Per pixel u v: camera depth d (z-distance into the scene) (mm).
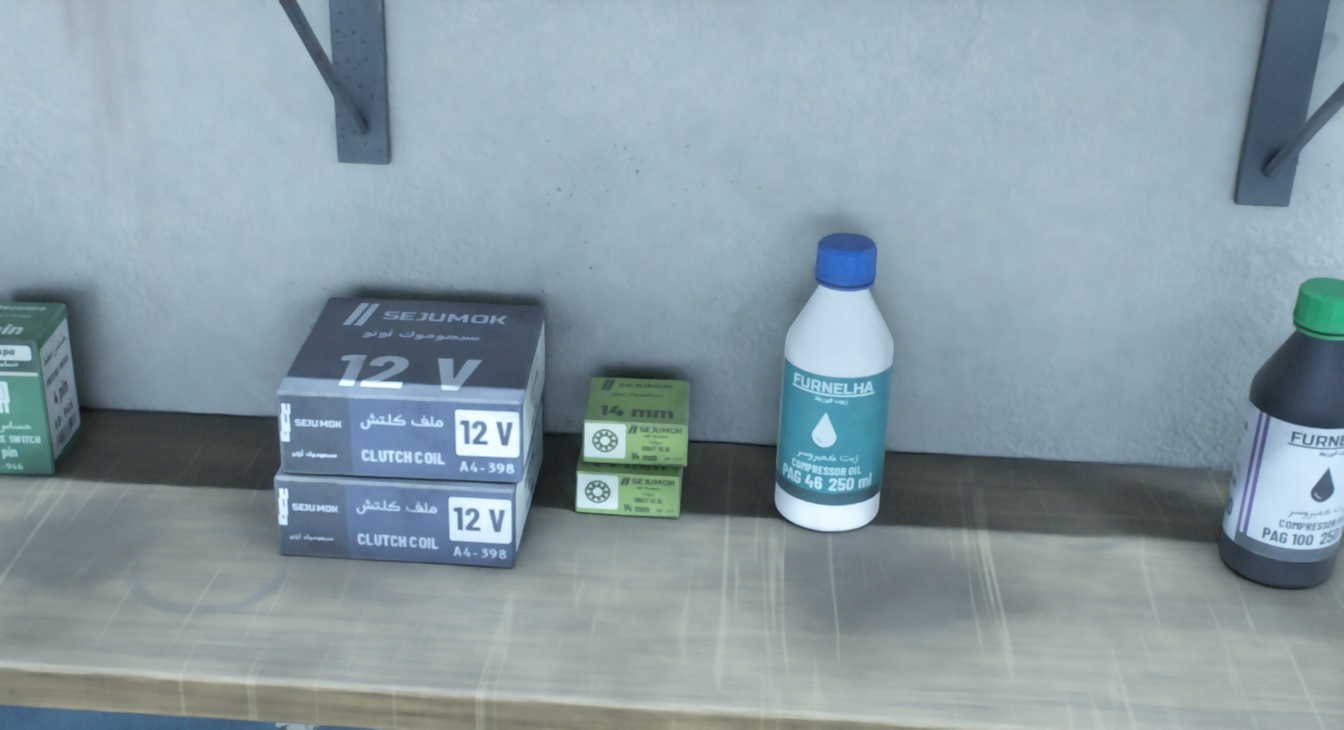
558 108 907
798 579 850
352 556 855
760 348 959
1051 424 967
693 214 928
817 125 901
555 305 957
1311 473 821
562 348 968
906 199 916
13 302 935
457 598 827
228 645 786
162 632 795
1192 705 763
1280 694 772
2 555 852
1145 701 765
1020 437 972
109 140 933
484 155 921
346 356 859
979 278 932
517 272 950
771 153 910
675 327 957
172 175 939
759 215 925
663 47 889
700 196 923
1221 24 864
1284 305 927
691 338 960
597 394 918
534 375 878
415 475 837
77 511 893
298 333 975
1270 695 771
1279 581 849
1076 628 817
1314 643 810
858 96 893
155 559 852
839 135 903
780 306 947
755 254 935
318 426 828
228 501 906
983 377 957
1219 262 919
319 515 846
